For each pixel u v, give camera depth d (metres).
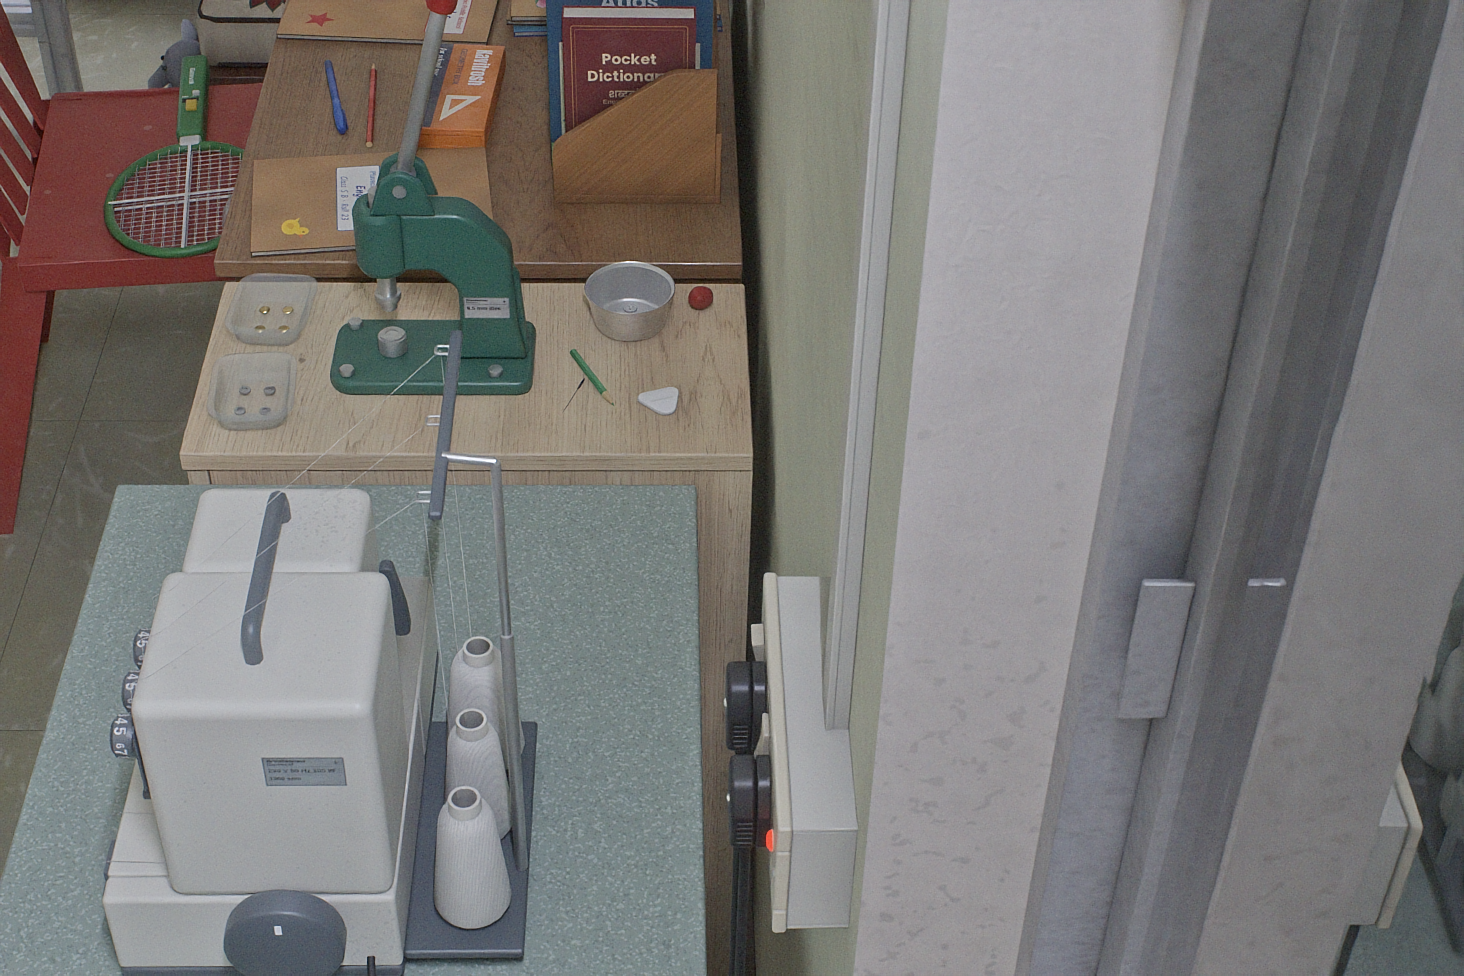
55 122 2.899
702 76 2.090
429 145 2.254
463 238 1.848
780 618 1.221
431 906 1.465
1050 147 0.800
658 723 1.637
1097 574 0.916
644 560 1.776
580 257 2.109
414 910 1.462
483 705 1.505
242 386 1.914
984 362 0.865
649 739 1.624
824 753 1.143
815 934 1.404
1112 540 0.893
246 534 1.386
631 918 1.495
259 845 1.350
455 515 1.814
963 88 0.782
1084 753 0.978
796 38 1.599
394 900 1.392
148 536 1.786
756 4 2.252
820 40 1.362
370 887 1.380
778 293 1.838
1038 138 0.797
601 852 1.540
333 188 2.181
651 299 2.028
